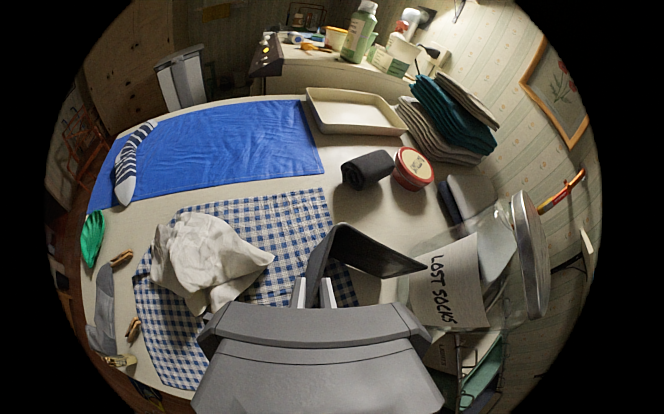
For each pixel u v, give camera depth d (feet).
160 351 0.330
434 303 0.486
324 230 0.815
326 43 1.635
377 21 2.350
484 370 0.783
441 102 1.000
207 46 4.029
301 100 1.313
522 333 0.619
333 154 1.063
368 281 0.741
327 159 1.032
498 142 1.251
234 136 0.977
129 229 0.543
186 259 0.436
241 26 3.844
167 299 0.482
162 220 0.639
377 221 0.902
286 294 0.647
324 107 1.303
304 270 0.710
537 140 0.686
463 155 1.277
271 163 0.931
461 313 0.365
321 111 1.263
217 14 2.405
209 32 3.449
